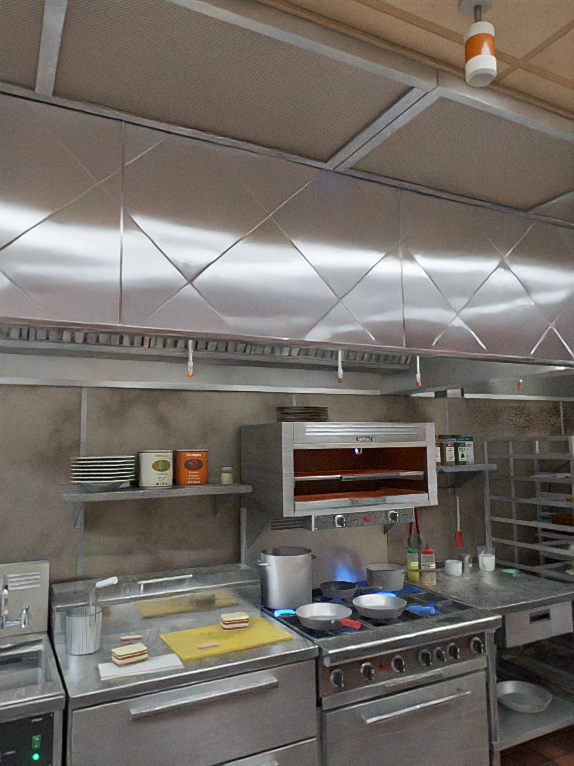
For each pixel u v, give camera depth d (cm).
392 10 121.4
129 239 149.8
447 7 120.5
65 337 242.3
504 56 136.5
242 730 205.3
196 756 196.9
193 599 255.7
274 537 301.7
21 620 234.7
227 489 272.5
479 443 391.0
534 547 341.7
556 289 227.0
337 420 340.2
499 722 283.8
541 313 221.8
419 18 123.8
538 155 175.7
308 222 176.0
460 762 249.6
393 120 153.7
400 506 285.7
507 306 213.1
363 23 124.8
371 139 162.8
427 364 314.8
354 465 329.9
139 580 256.3
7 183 137.4
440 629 241.5
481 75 115.7
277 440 263.5
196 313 156.3
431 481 296.4
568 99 153.8
